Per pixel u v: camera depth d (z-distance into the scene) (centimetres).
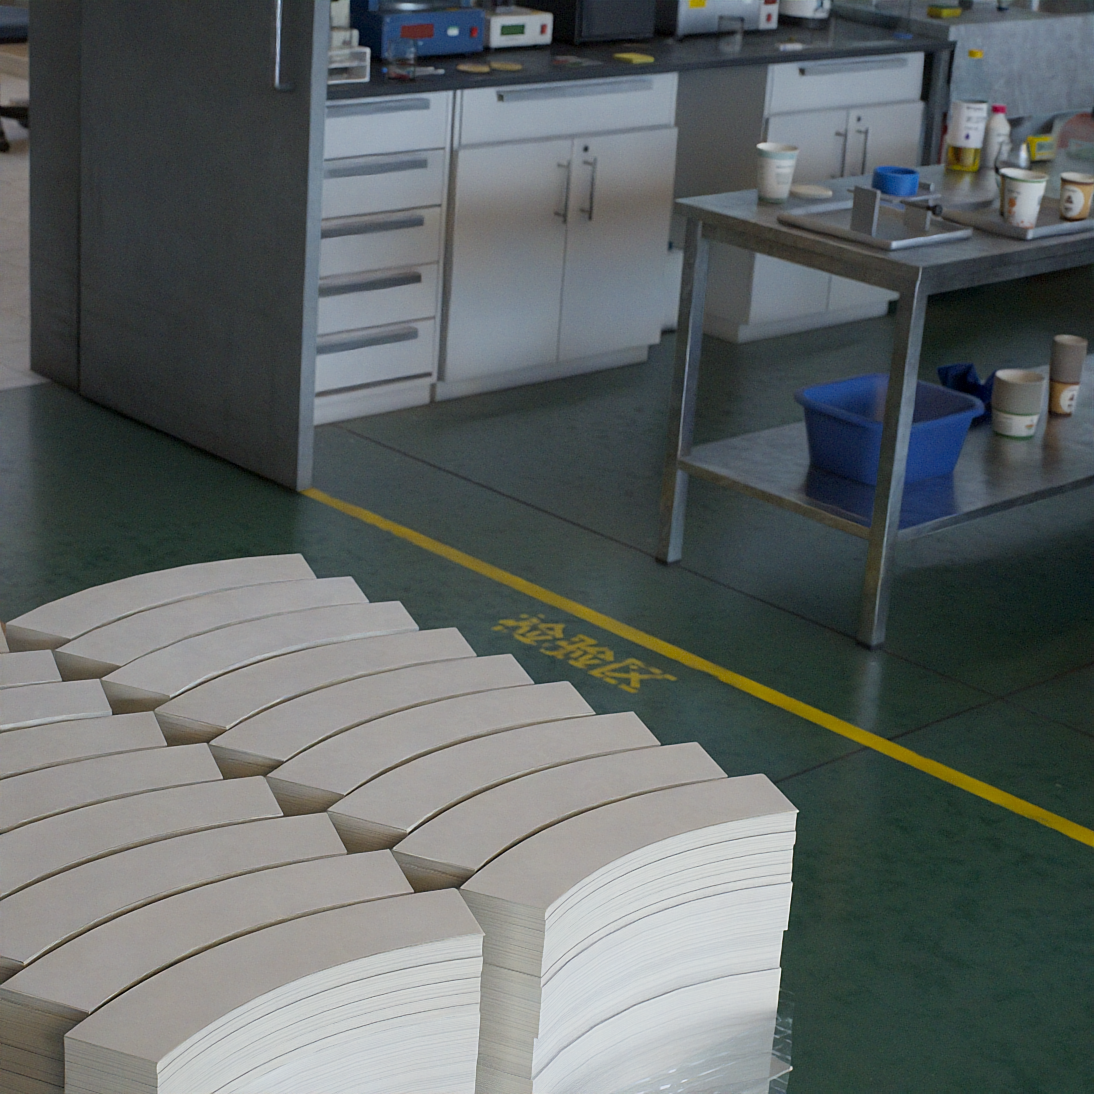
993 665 488.7
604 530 549.2
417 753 255.0
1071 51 773.5
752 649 487.8
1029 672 486.5
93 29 581.6
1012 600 524.8
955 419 512.2
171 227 573.6
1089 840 416.0
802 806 421.0
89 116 589.8
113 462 570.3
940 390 531.1
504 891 227.2
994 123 560.4
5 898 219.6
